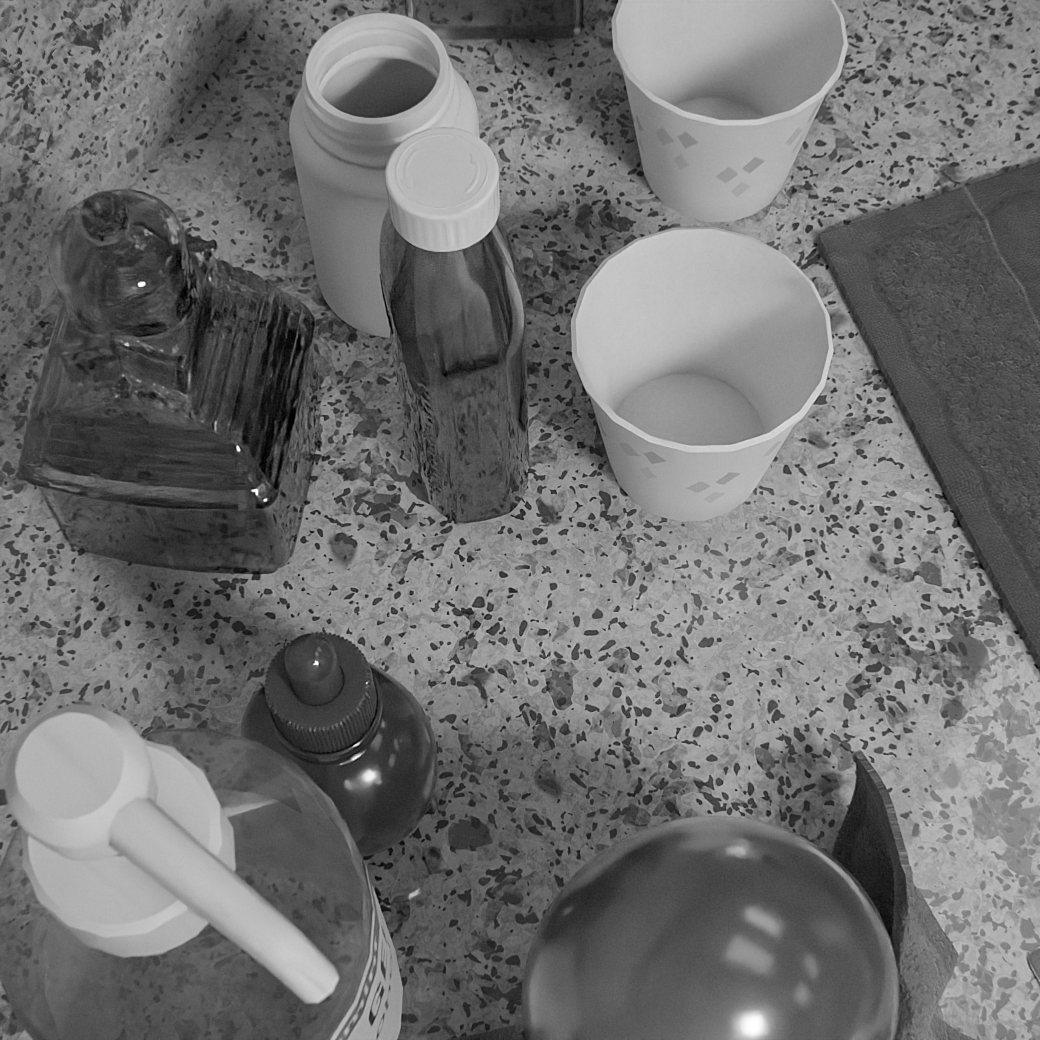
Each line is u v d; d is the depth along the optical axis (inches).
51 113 18.20
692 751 17.51
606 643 18.02
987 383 19.08
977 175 20.49
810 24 19.24
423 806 15.96
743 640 18.01
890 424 19.06
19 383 19.44
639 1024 13.00
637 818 17.22
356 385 19.36
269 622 18.16
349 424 19.15
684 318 18.45
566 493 18.75
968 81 21.10
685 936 13.11
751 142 18.50
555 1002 13.48
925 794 17.27
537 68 21.24
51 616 18.22
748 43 20.05
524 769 17.45
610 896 13.58
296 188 20.51
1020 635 17.98
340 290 19.01
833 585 18.26
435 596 18.26
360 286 18.70
